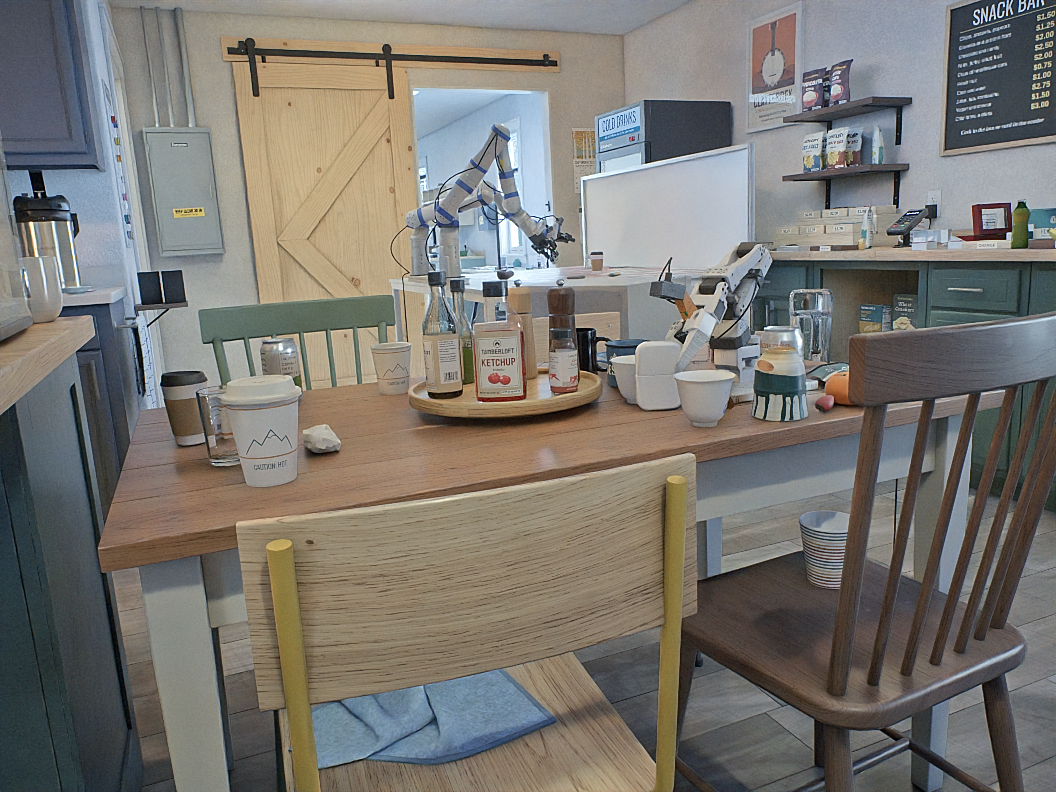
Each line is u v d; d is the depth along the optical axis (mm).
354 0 4616
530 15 5117
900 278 3713
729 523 2776
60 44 2740
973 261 2798
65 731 1019
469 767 871
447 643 657
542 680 1035
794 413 1136
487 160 3493
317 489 932
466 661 665
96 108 3087
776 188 4480
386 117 5142
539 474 960
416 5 4775
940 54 3436
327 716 967
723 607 1200
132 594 2448
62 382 1269
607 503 689
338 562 622
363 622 635
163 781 1565
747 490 1155
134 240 3711
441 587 647
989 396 1255
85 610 1252
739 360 1334
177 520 848
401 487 923
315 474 995
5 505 952
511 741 913
